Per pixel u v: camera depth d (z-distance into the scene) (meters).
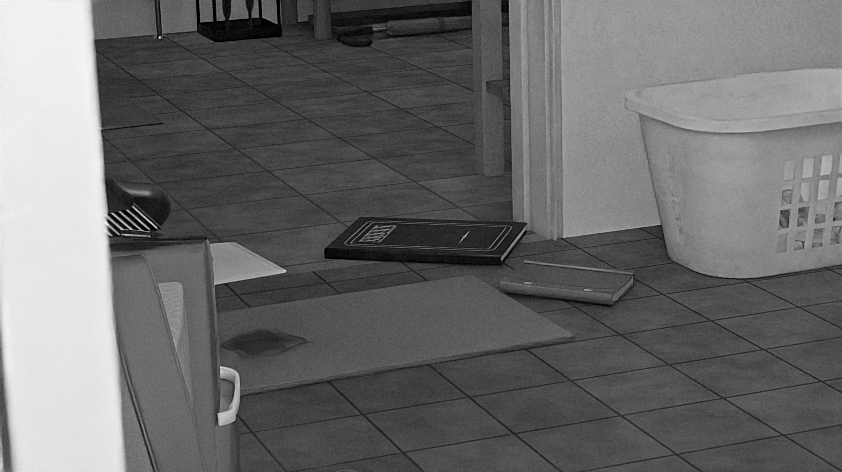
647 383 2.614
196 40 5.534
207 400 1.949
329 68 5.028
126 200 1.883
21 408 0.307
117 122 4.392
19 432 0.308
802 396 2.547
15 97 0.295
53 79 0.297
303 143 4.153
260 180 3.832
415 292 3.031
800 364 2.670
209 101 4.643
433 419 2.506
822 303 2.938
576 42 3.270
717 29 3.362
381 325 2.872
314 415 2.534
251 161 3.999
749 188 3.004
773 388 2.580
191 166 3.971
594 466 2.334
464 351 2.744
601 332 2.834
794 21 3.414
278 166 3.947
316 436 2.460
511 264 3.196
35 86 0.296
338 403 2.575
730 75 3.393
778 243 3.104
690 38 3.347
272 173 3.888
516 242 3.314
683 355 2.723
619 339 2.800
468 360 2.730
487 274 3.144
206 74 4.998
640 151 3.363
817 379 2.609
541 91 3.285
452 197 3.650
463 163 3.923
